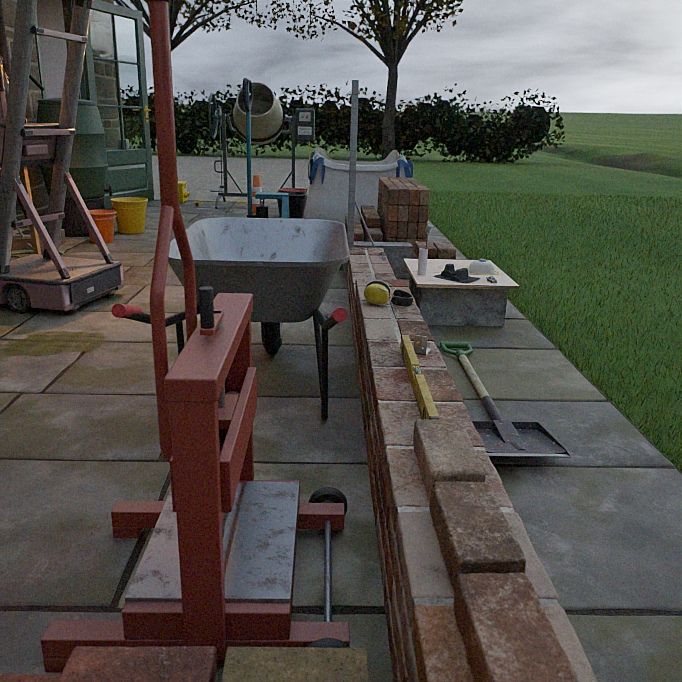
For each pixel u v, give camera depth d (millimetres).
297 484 1545
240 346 1466
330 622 1223
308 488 1804
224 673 870
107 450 1979
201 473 1035
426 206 4308
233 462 1116
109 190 5443
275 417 2226
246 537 1346
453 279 3210
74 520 1634
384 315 2376
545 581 1014
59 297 3175
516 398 2437
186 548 1079
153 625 1160
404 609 1065
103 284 3459
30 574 1439
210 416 1004
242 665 883
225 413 1242
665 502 1783
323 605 1375
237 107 6831
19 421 2147
